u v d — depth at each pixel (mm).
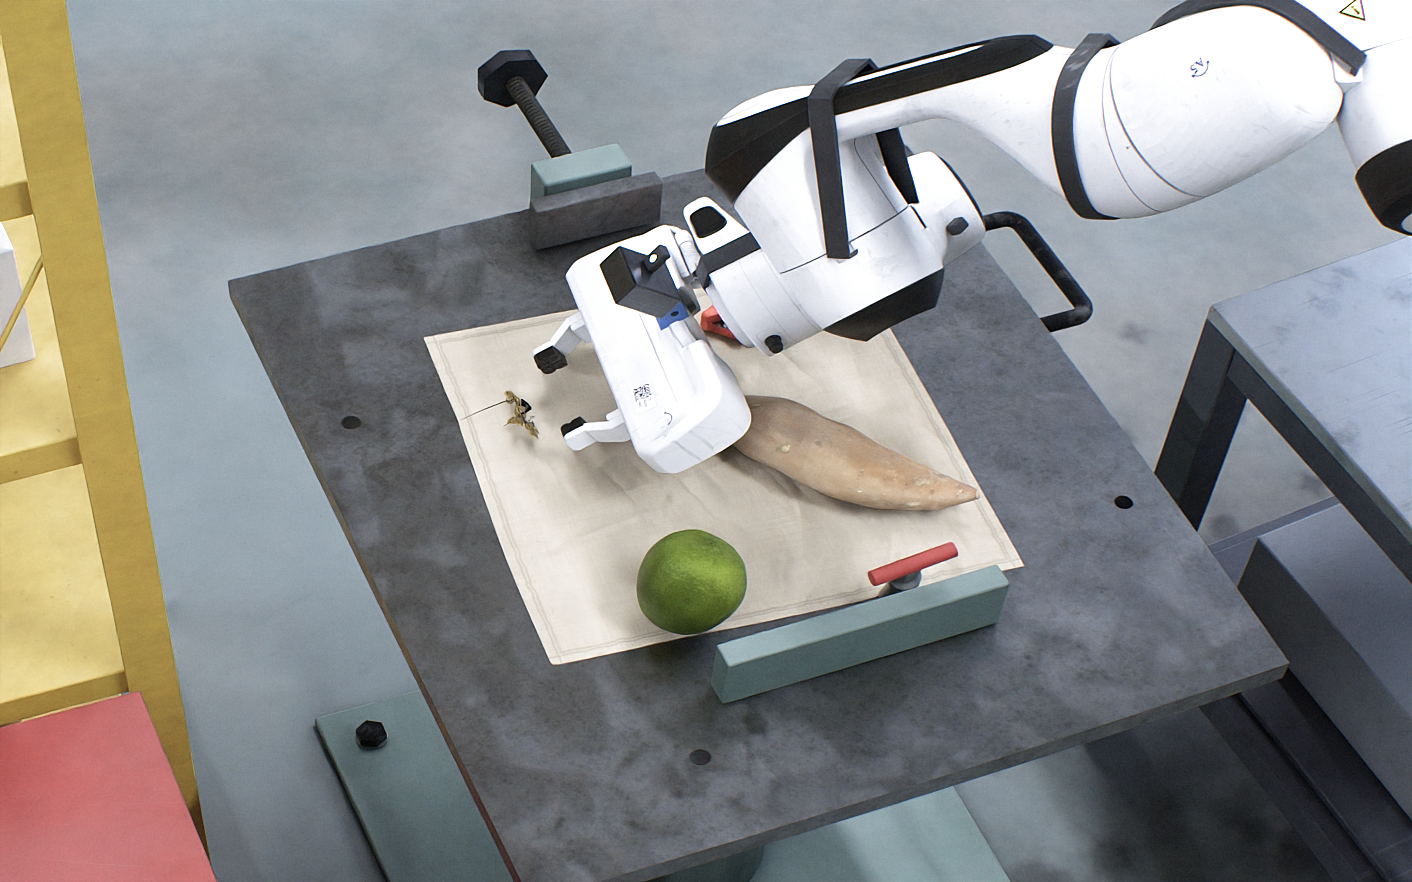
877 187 1636
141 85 2999
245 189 2877
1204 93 1403
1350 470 1835
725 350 1903
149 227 2840
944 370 1887
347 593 2501
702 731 1681
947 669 1709
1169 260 2783
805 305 1669
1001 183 2866
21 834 1660
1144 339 2704
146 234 2833
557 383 1884
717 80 2987
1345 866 2035
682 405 1746
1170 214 2831
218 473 2604
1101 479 1815
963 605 1696
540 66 2056
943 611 1693
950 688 1699
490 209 2849
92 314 1507
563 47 3030
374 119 2951
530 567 1773
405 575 1771
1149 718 1694
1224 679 1697
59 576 1875
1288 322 1922
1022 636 1725
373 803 2327
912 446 1838
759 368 1890
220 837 2320
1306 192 2855
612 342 1805
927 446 1838
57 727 1716
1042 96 1485
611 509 1805
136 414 2659
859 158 1635
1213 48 1399
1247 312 1929
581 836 1630
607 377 1794
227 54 3033
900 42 3031
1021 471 1822
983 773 1671
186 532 2554
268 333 1924
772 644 1666
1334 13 1412
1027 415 1857
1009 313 1925
